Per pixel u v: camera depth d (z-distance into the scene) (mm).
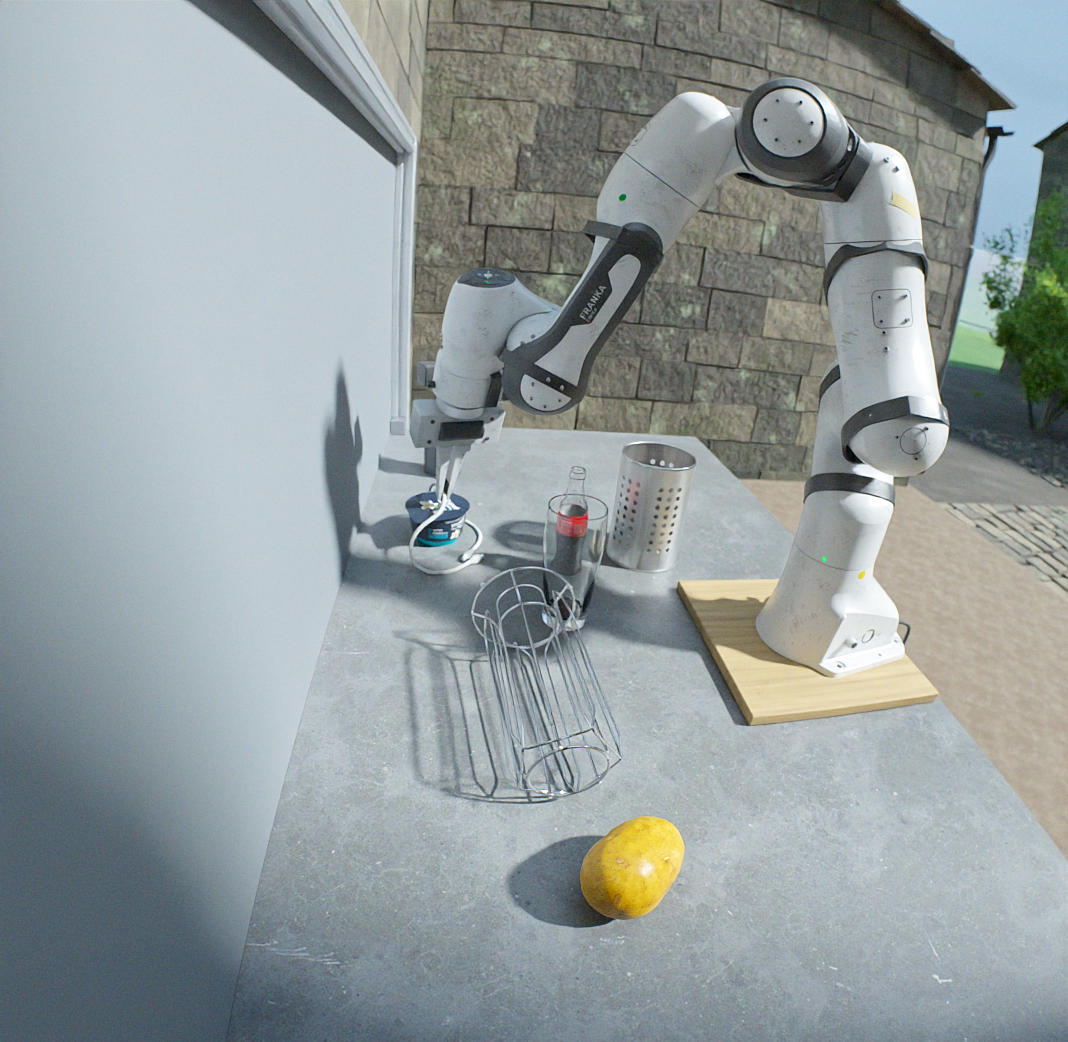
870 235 518
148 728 275
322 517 720
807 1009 340
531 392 676
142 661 274
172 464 312
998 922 378
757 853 481
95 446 232
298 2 329
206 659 360
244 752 422
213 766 358
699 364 3184
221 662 387
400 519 1040
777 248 2911
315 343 642
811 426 3400
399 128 901
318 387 671
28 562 185
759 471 3515
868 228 516
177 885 281
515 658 729
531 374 661
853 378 571
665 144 563
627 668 724
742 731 628
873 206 505
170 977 248
